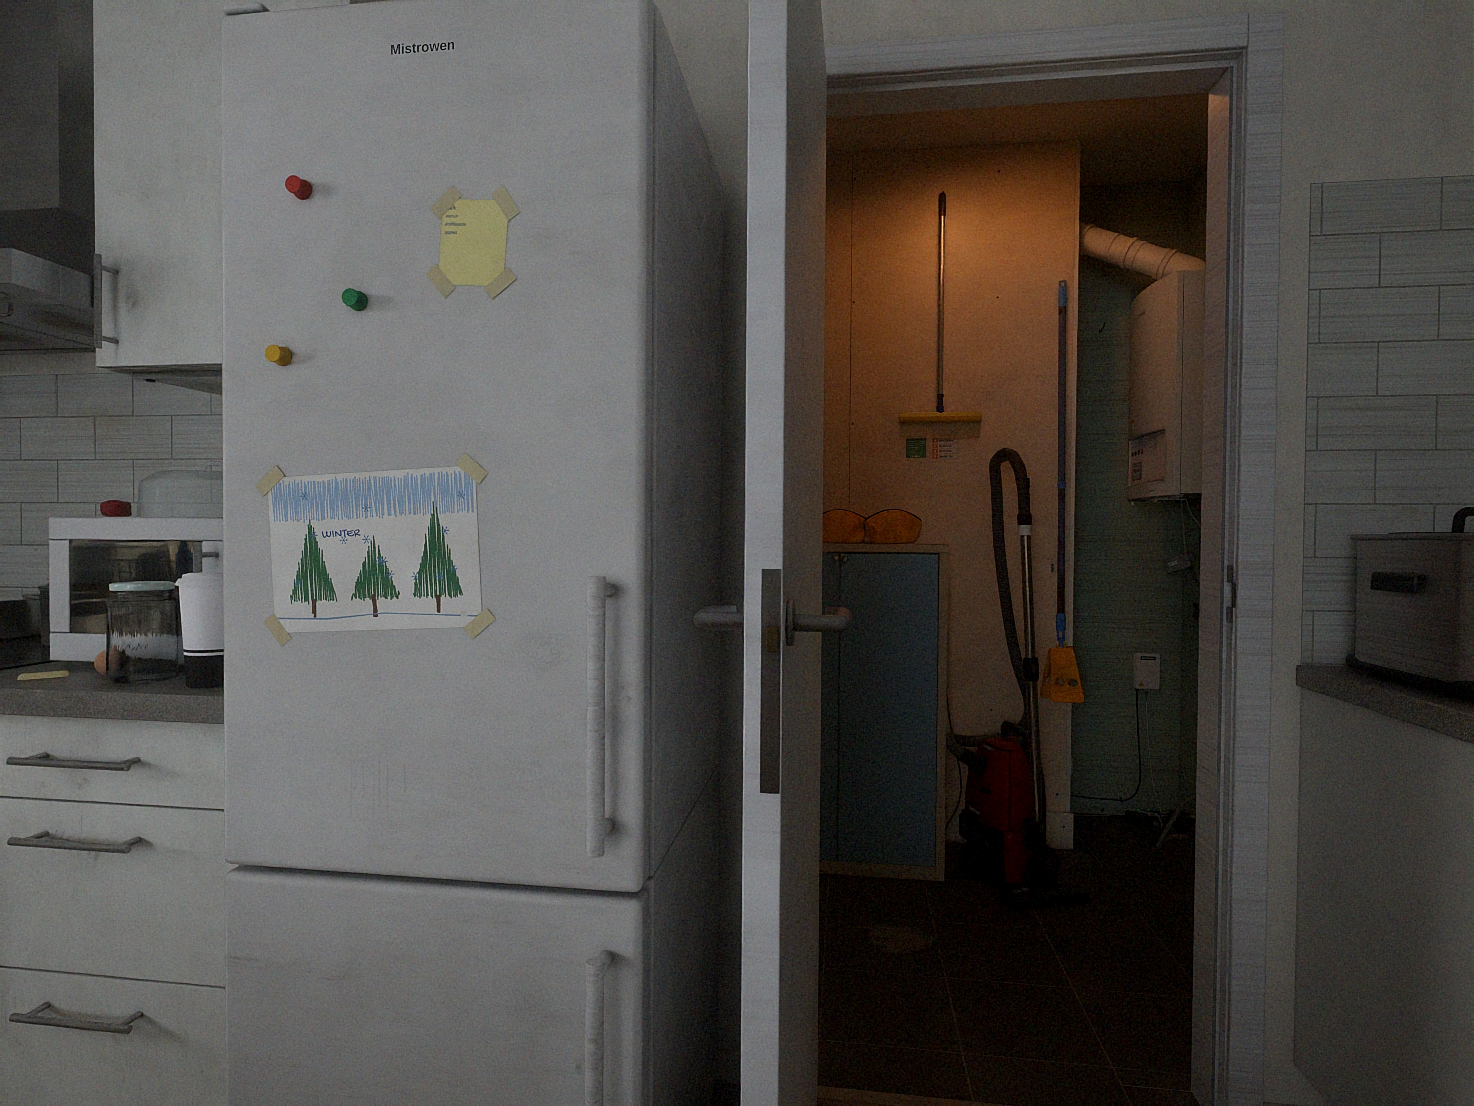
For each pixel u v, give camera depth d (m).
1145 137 2.964
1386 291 1.510
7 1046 1.285
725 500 1.695
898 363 3.087
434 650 1.077
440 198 1.063
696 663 1.409
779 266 0.828
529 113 1.046
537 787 1.060
